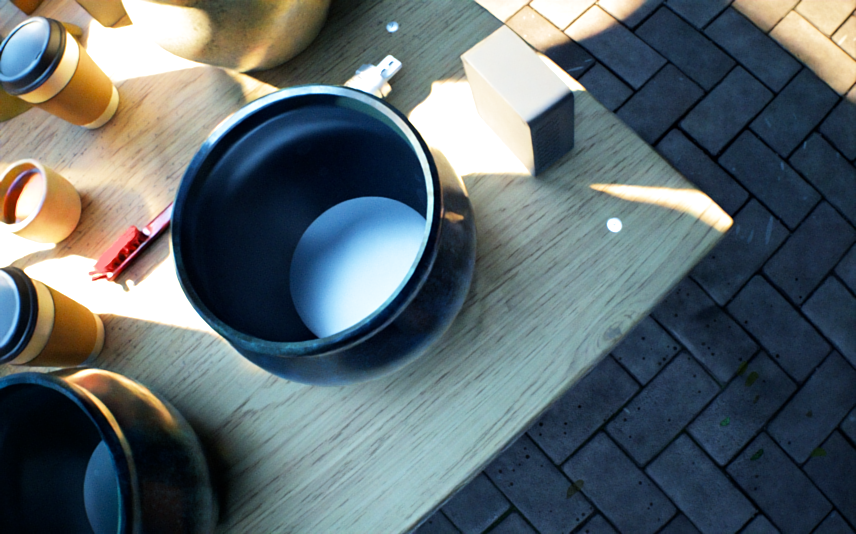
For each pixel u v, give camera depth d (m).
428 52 0.514
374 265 0.471
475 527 1.239
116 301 0.515
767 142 1.302
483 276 0.464
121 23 0.586
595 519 1.201
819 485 1.130
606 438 1.233
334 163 0.459
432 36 0.516
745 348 1.219
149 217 0.527
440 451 0.441
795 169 1.280
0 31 0.625
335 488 0.448
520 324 0.451
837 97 1.291
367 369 0.366
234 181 0.425
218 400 0.479
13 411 0.413
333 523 0.443
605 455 1.226
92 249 0.532
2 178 0.499
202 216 0.394
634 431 1.225
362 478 0.447
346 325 0.465
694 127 1.339
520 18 1.474
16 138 0.580
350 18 0.535
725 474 1.175
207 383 0.484
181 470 0.377
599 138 0.471
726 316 1.241
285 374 0.373
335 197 0.482
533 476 1.243
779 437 1.167
